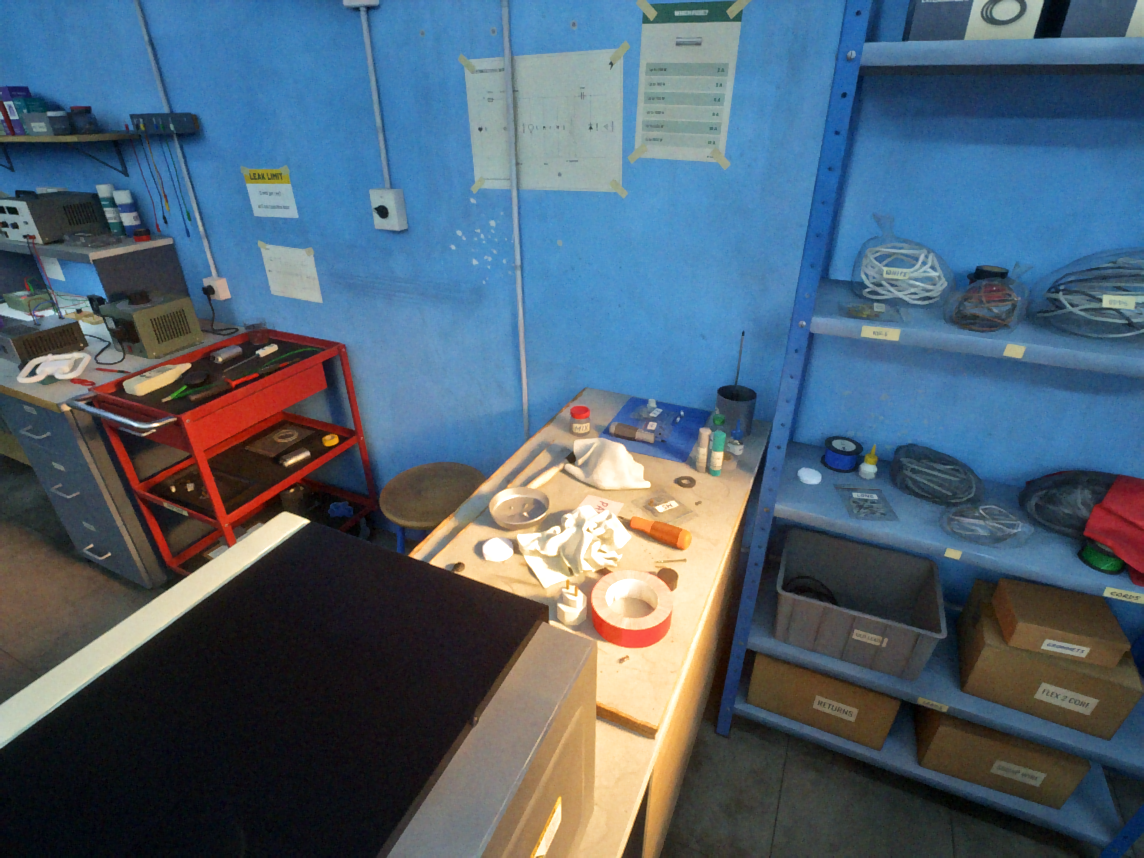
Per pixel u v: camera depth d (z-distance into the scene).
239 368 1.871
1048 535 1.141
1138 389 1.134
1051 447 1.247
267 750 0.405
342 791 0.381
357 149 1.664
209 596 0.535
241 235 2.024
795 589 1.573
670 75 1.243
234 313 2.231
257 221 1.960
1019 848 1.364
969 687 1.286
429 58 1.453
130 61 1.886
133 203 2.131
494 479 1.237
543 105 1.385
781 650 1.409
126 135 1.975
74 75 2.029
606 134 1.354
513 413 1.854
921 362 1.284
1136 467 1.194
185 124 1.860
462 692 0.447
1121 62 0.733
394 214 1.654
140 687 0.449
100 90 2.006
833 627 1.341
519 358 1.748
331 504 2.279
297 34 1.580
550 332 1.661
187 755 0.402
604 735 0.730
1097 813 1.306
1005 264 1.140
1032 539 1.131
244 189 1.921
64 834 0.355
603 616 0.825
